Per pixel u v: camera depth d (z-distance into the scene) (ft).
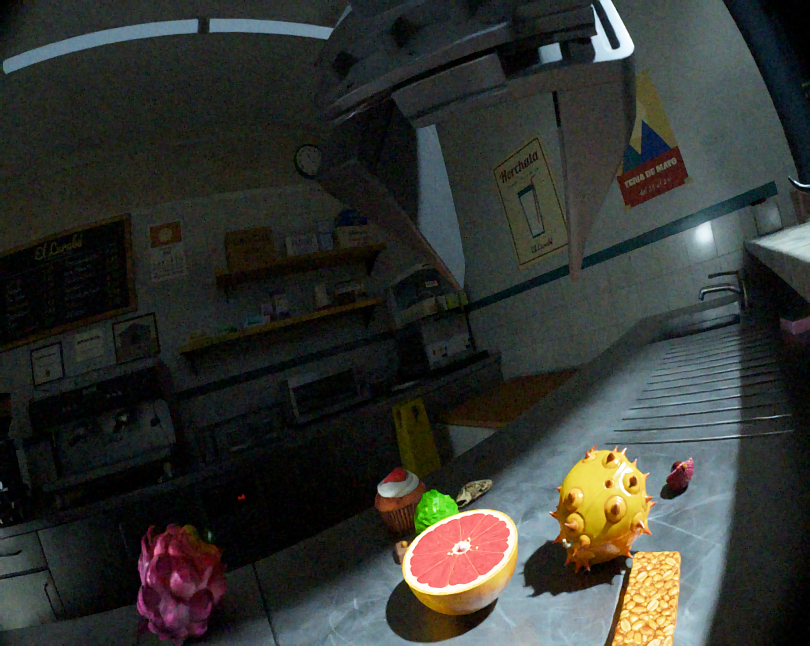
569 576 0.780
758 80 1.930
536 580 0.830
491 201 6.737
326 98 0.281
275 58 5.527
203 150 6.465
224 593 0.969
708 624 0.375
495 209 6.693
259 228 6.284
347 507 5.164
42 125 3.631
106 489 4.016
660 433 1.248
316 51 5.736
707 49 2.426
